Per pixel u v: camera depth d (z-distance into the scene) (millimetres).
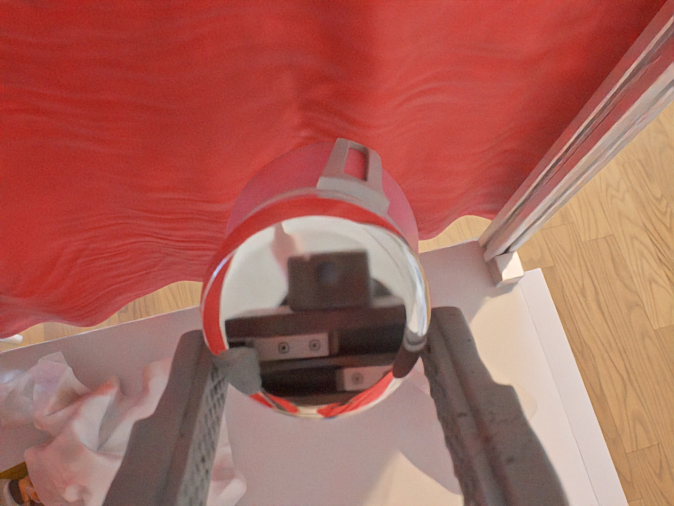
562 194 471
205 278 125
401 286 122
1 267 414
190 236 478
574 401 590
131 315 1439
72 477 468
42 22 225
